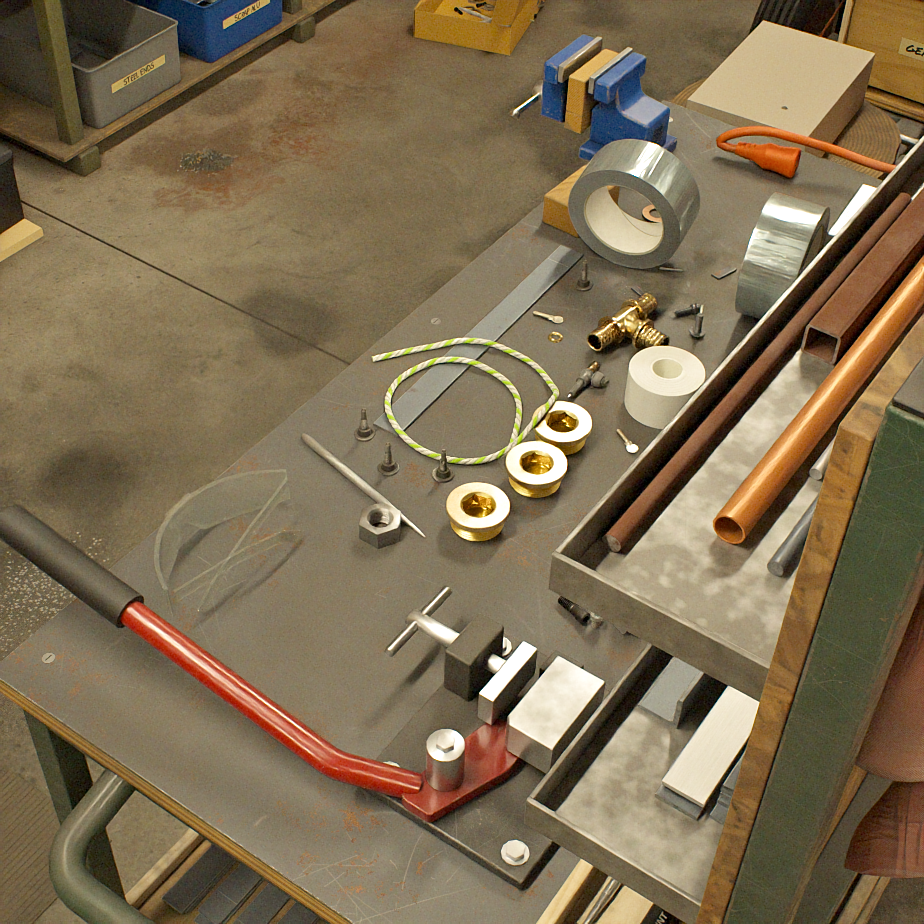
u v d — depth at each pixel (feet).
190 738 3.193
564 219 4.555
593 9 11.586
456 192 9.687
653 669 2.708
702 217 4.669
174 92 10.136
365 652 3.377
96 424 7.988
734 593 2.030
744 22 11.500
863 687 1.637
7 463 7.754
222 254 9.129
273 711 3.064
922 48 8.546
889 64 8.730
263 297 8.828
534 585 3.537
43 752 3.500
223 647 3.376
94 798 3.187
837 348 2.362
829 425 2.241
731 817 1.947
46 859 6.071
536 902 2.932
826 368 2.382
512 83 10.724
